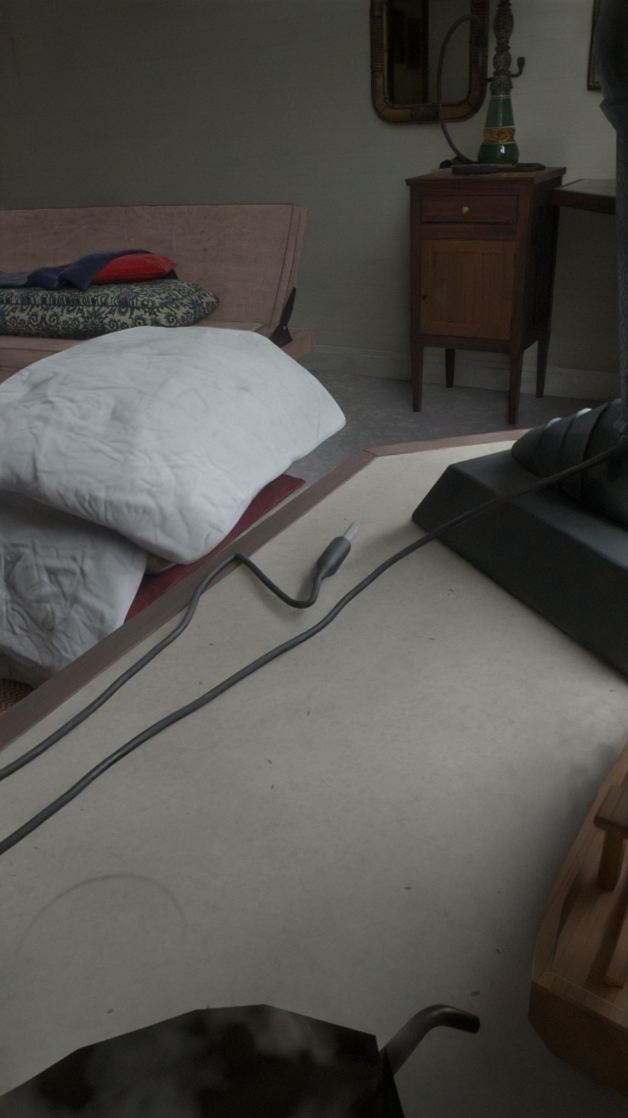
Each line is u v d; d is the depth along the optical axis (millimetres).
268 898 290
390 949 269
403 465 631
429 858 301
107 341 1663
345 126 3019
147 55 3304
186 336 1679
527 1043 239
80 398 1452
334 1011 252
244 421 1499
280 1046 228
